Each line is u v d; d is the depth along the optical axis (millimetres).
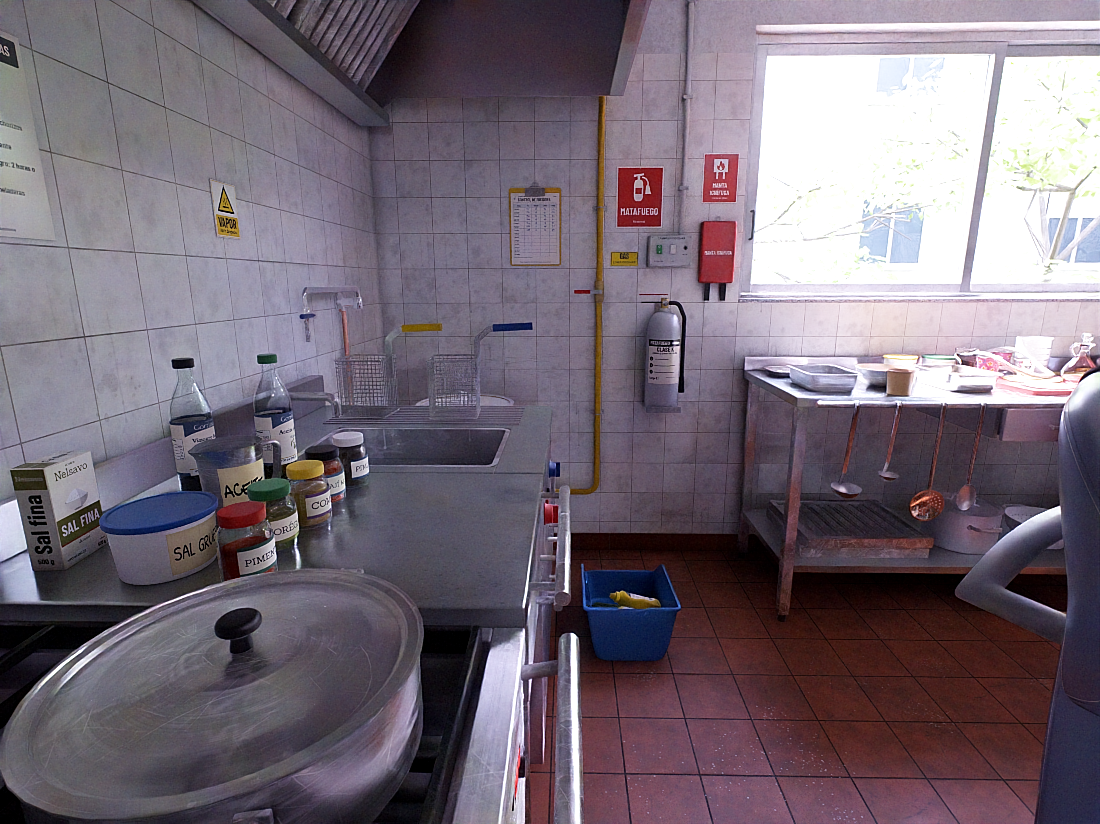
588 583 2340
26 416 879
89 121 994
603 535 2761
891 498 2695
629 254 2474
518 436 1465
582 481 2710
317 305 1899
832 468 2669
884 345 2539
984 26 2290
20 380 870
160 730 384
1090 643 503
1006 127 4564
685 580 2497
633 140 2376
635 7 1492
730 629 2144
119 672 442
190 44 1259
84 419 985
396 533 901
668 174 2402
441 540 876
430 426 1569
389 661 465
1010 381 2161
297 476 899
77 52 969
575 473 2702
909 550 2186
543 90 2196
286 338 1691
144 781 352
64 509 787
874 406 1904
